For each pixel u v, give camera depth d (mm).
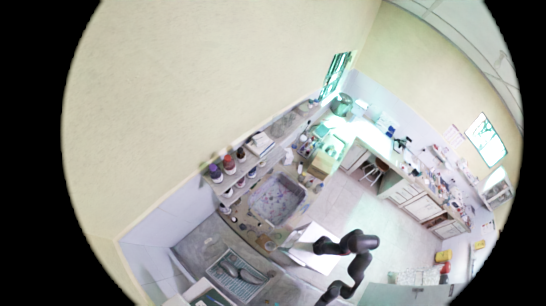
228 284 651
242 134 839
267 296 673
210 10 276
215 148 693
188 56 323
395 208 2321
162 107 337
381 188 2492
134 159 301
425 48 1308
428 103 1665
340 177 2605
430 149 1916
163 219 531
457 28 569
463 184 1520
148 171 374
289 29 588
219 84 496
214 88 487
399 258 1586
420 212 2007
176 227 675
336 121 2196
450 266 966
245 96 664
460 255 966
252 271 790
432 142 1844
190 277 567
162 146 401
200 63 373
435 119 1673
